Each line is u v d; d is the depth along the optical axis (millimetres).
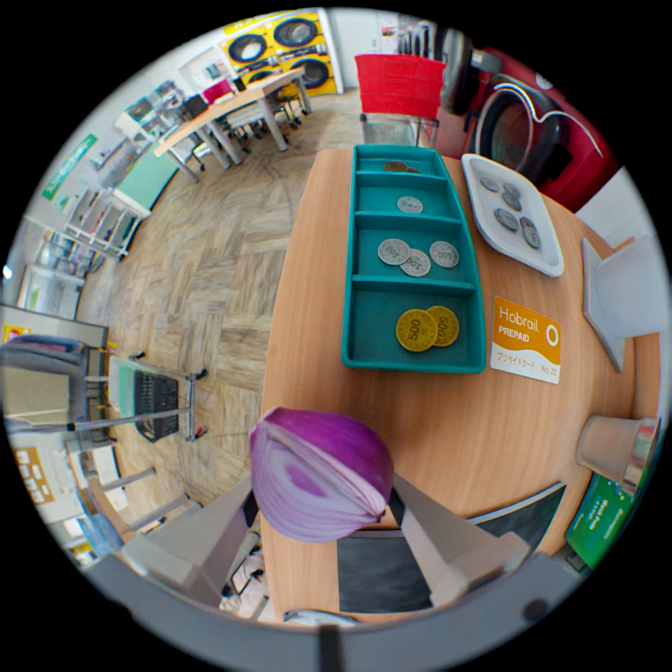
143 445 1215
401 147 113
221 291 1159
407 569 86
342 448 64
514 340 103
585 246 80
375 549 94
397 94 322
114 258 1585
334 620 81
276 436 81
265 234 1151
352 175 114
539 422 92
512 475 92
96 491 418
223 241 1220
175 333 1211
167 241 1415
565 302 94
